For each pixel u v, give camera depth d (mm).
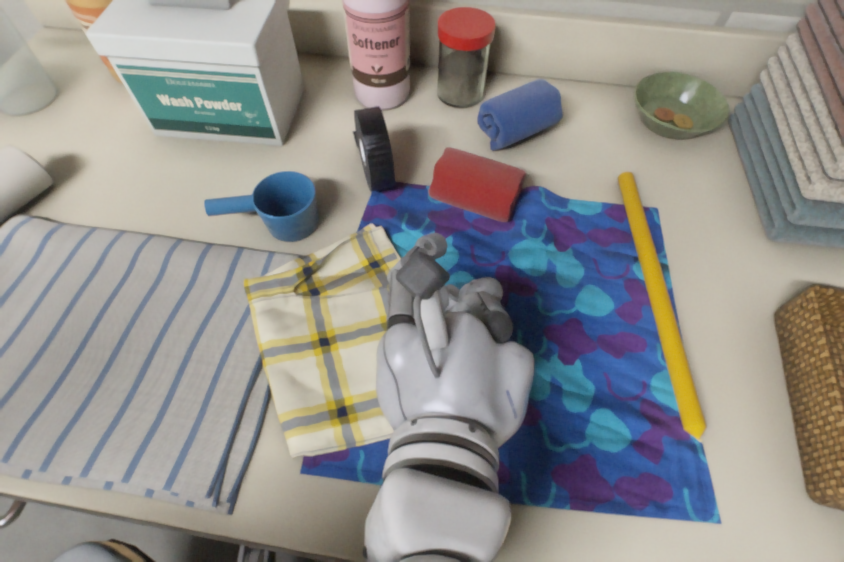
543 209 483
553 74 613
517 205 496
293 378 387
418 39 603
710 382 400
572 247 473
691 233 484
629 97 600
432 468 219
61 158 541
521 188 480
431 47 609
